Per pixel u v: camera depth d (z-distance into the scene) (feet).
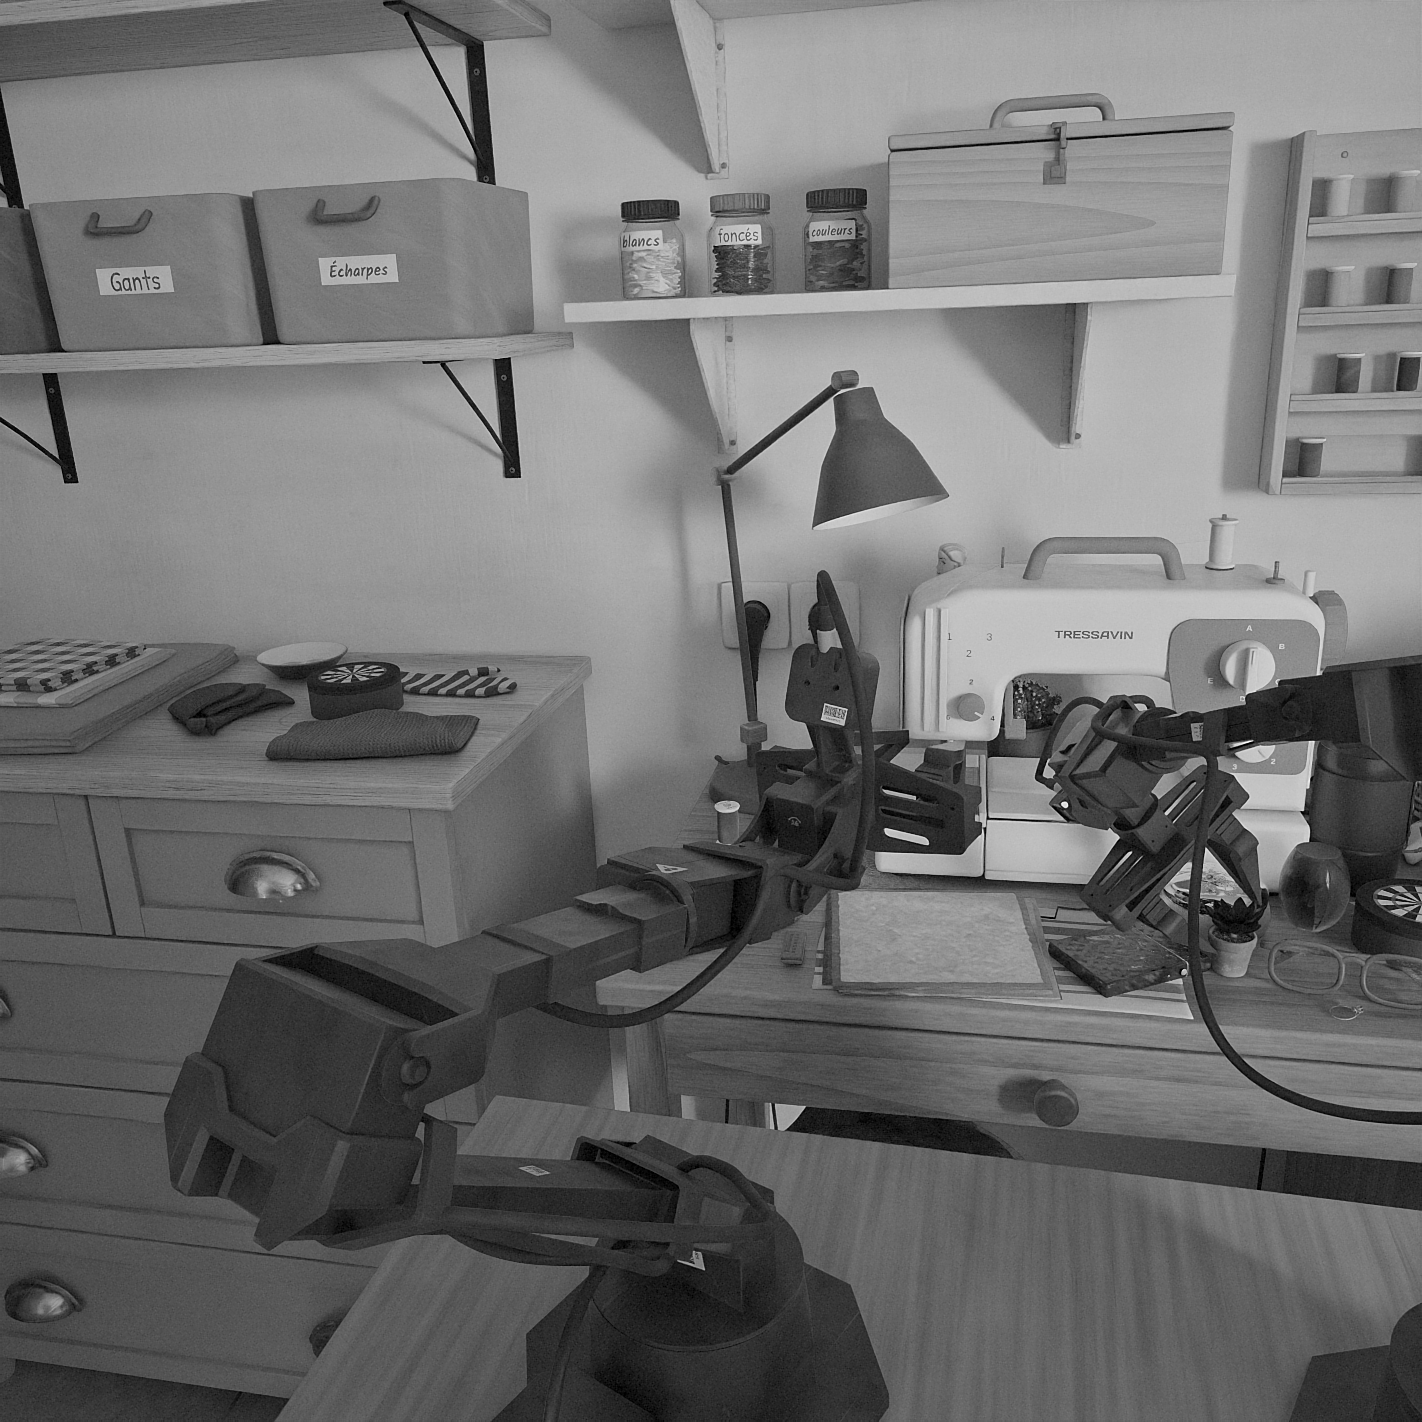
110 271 4.279
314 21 4.126
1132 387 4.455
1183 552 4.595
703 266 4.621
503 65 4.544
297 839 4.004
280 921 4.086
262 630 5.469
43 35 4.182
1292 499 4.464
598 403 4.859
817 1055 3.411
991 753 4.420
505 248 4.355
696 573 4.992
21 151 5.011
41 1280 4.837
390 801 3.805
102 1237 4.705
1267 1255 2.656
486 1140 3.125
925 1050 3.339
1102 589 3.656
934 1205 2.839
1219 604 3.575
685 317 3.986
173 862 4.130
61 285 4.327
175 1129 1.518
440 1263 2.726
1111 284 3.708
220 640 5.527
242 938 4.139
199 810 4.014
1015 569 3.951
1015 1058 3.293
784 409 4.723
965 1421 2.293
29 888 4.286
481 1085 4.195
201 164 4.881
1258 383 4.370
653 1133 3.125
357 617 5.356
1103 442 4.532
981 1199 2.852
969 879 3.968
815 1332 2.466
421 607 5.281
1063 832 3.801
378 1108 1.428
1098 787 2.847
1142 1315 2.513
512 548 5.116
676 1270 2.289
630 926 1.909
